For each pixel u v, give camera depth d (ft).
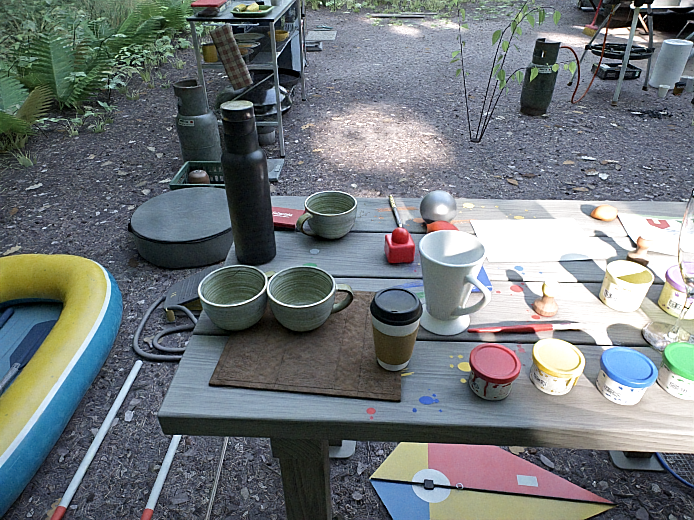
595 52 13.287
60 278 5.961
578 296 2.621
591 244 3.024
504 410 2.014
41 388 4.496
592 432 1.950
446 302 2.283
